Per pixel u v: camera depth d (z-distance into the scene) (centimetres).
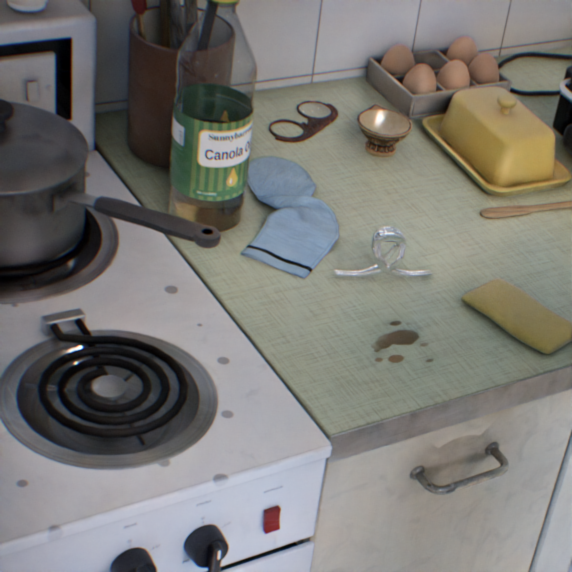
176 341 136.5
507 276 155.4
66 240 140.6
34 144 136.3
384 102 181.4
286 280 147.5
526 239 162.0
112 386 127.8
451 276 153.5
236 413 129.9
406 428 135.3
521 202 168.2
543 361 144.5
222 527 128.0
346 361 138.8
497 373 141.6
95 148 161.9
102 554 121.1
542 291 154.4
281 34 174.6
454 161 172.9
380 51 185.2
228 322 140.2
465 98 172.4
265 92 177.8
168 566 127.1
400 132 171.2
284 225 153.9
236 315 141.3
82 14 149.7
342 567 147.7
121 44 162.8
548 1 196.6
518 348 145.5
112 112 167.4
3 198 132.6
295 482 129.9
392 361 140.0
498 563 165.6
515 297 150.0
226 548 126.6
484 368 141.9
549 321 147.5
